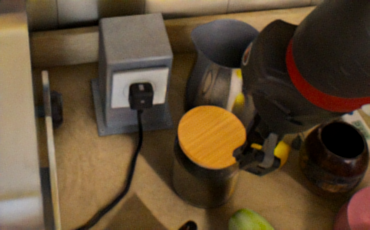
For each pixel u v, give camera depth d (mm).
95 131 1051
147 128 1052
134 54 945
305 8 1138
